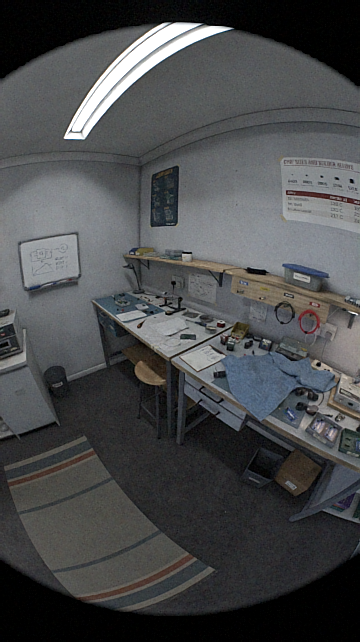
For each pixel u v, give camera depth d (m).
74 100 0.400
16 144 0.583
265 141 0.716
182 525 0.688
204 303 1.557
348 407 0.541
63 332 1.771
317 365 0.797
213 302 1.480
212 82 0.369
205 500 0.869
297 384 0.743
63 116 0.523
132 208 1.817
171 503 0.854
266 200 0.911
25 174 0.943
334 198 0.594
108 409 1.649
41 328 1.590
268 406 0.656
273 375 0.793
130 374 2.159
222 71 0.262
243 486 0.939
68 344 1.846
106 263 1.866
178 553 0.473
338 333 0.798
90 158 1.267
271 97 0.380
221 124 0.815
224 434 1.417
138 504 0.830
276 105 0.440
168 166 1.377
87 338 1.987
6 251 1.129
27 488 0.686
